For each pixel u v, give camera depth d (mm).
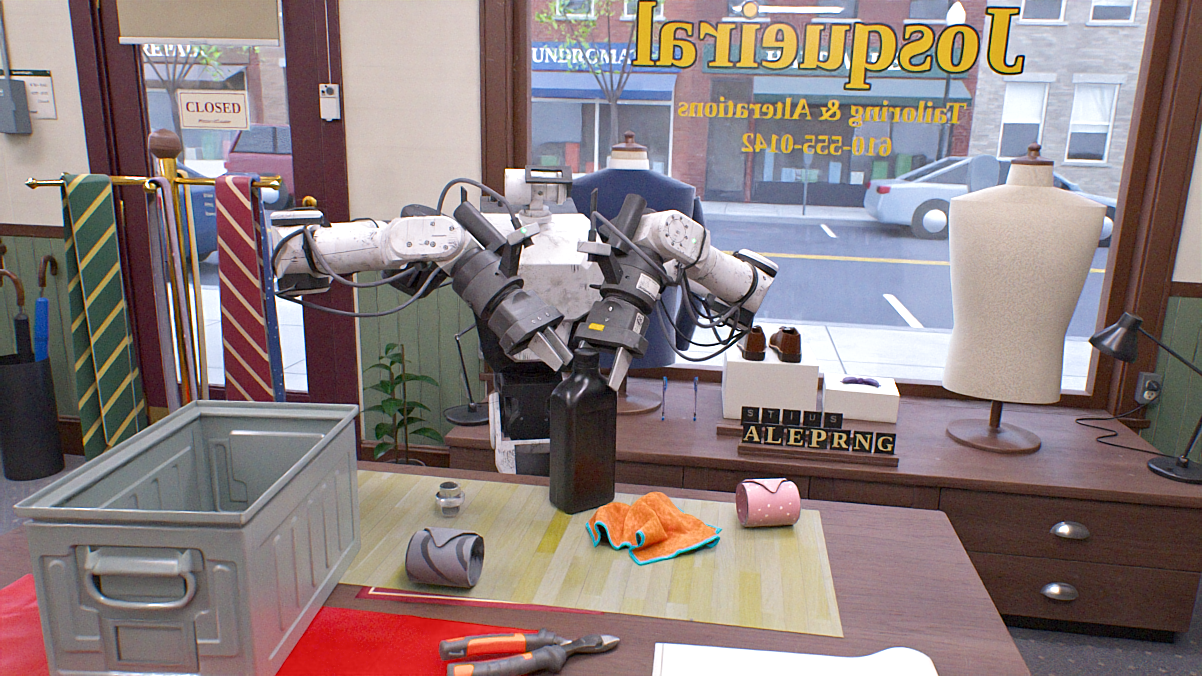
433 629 901
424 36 2864
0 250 3268
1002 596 2329
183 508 998
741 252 1428
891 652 859
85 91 3074
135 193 3174
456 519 1161
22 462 3178
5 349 3405
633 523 1118
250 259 1081
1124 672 2225
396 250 1188
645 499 1138
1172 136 2591
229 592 752
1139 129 2675
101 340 1039
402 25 2865
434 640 881
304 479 874
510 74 2883
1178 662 2277
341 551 1001
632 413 2679
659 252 1232
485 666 800
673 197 2571
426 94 2910
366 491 1242
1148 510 2213
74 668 775
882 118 2808
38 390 3166
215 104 3040
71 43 3055
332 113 2933
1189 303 2708
